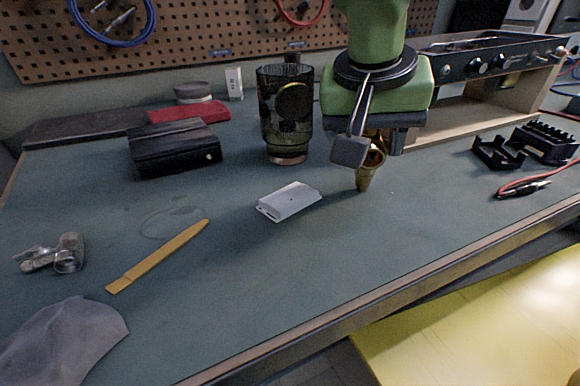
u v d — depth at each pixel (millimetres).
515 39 555
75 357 215
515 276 460
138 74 728
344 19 856
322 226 350
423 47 567
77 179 459
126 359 230
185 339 242
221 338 241
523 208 365
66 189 437
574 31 862
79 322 231
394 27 215
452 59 424
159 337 244
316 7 802
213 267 304
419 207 373
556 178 417
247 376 233
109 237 347
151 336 245
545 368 350
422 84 245
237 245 329
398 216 360
